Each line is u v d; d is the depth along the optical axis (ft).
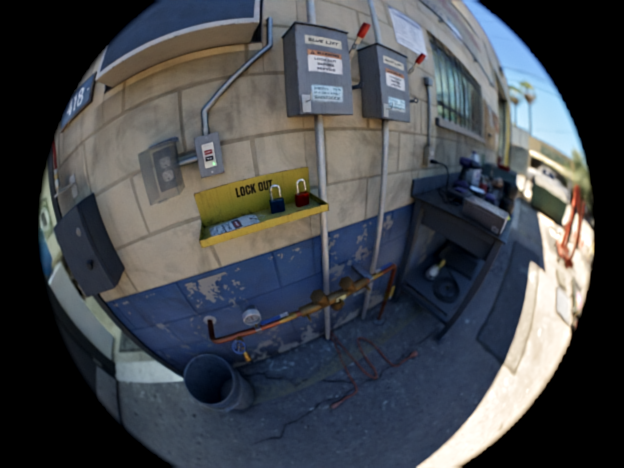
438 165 3.290
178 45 0.601
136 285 1.437
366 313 4.217
